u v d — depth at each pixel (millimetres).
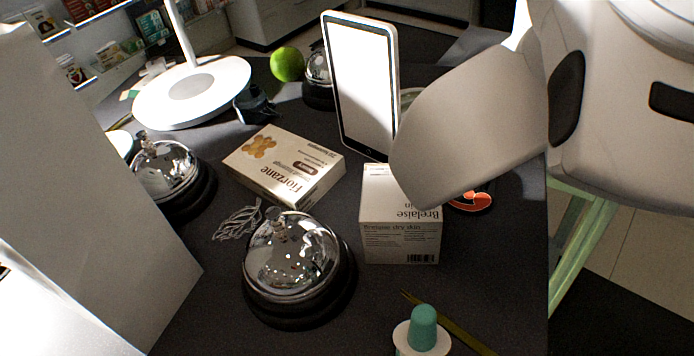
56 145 206
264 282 277
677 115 107
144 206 270
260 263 278
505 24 2551
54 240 212
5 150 180
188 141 493
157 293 301
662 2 98
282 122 494
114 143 497
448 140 170
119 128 542
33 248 198
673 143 108
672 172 108
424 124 176
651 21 104
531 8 149
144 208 270
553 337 1178
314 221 302
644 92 109
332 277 293
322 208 385
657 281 1245
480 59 177
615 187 113
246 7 2606
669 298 1196
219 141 484
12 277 367
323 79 477
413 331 194
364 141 415
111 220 249
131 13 2241
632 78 109
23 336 316
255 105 473
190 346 297
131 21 2305
